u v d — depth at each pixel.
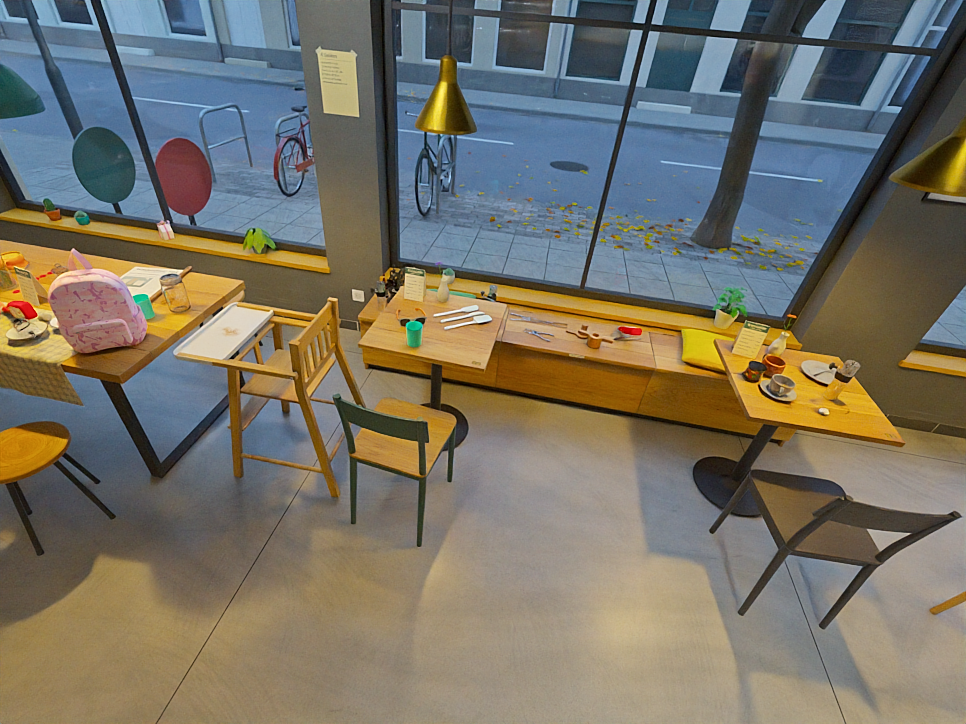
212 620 1.819
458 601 1.944
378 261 3.094
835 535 1.792
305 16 2.341
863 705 1.742
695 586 2.070
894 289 2.543
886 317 2.640
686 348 2.670
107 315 1.845
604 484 2.494
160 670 1.674
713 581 2.095
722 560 2.182
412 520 2.236
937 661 1.887
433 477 2.451
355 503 2.125
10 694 1.588
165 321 2.120
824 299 2.665
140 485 2.285
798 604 2.037
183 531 2.108
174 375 2.950
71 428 2.544
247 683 1.661
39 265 2.449
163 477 2.332
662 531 2.285
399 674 1.717
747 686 1.766
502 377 2.912
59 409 2.649
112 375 1.813
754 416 1.894
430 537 2.171
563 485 2.469
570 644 1.841
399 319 2.209
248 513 2.204
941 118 2.076
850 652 1.891
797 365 2.215
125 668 1.671
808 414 1.928
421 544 2.126
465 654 1.786
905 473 2.715
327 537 2.134
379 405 2.195
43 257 2.521
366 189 2.815
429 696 1.668
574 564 2.114
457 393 3.004
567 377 2.810
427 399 2.937
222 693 1.632
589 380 2.790
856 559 1.714
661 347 2.786
